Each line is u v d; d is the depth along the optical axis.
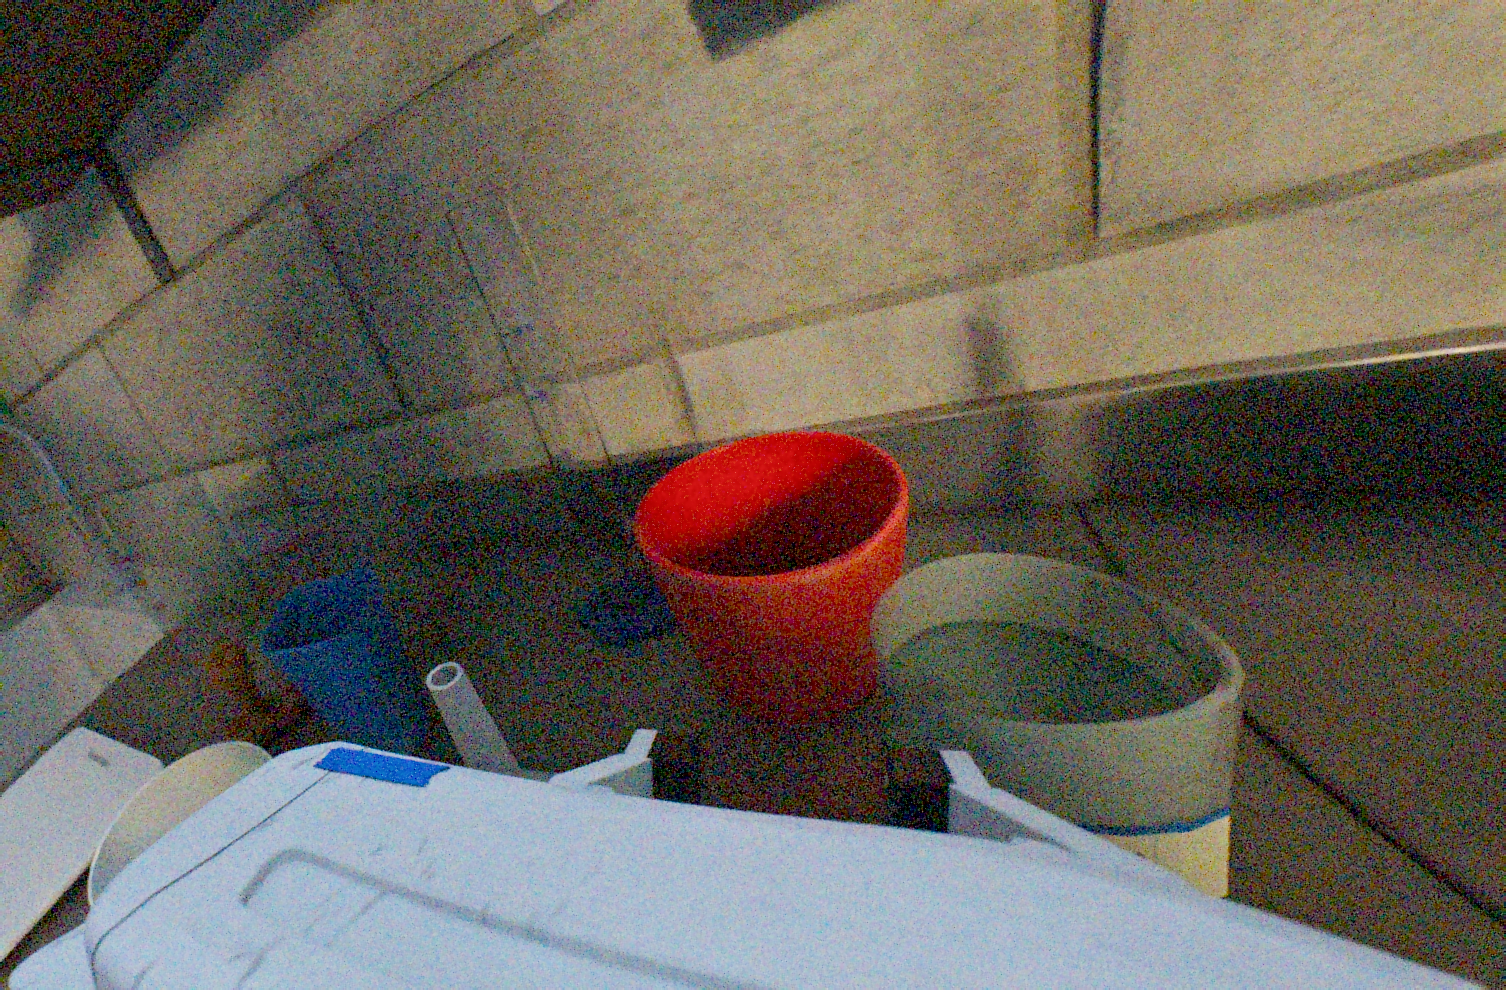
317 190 0.427
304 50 0.371
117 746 0.442
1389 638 0.155
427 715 0.332
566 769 0.268
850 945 0.053
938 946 0.050
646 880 0.072
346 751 0.126
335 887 0.085
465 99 0.332
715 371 0.331
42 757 0.479
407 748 0.317
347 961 0.067
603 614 0.336
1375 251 0.173
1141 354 0.205
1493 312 0.172
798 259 0.274
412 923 0.075
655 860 0.076
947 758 0.093
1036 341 0.224
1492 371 0.168
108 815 0.368
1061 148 0.193
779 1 0.221
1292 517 0.187
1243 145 0.172
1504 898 0.121
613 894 0.071
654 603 0.321
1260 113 0.169
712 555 0.278
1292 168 0.171
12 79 0.339
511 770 0.184
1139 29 0.171
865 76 0.217
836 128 0.234
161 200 0.525
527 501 0.441
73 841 0.358
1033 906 0.052
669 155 0.286
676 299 0.323
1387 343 0.175
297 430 0.584
